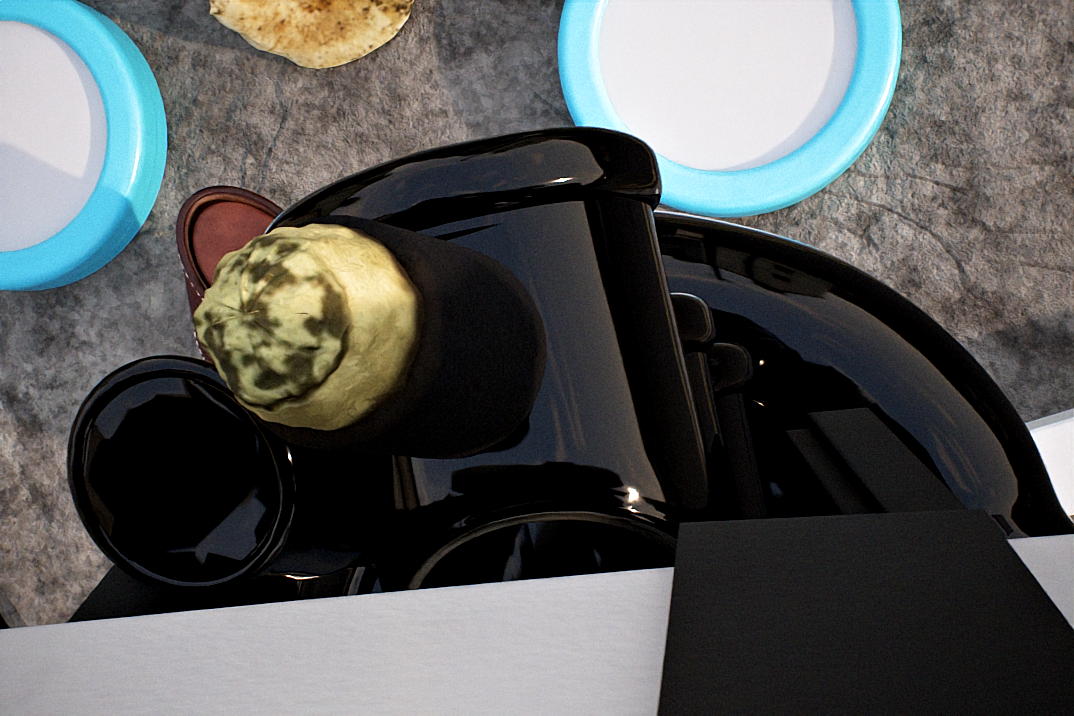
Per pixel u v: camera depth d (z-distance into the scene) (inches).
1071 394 17.84
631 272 3.79
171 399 3.77
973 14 17.96
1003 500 6.17
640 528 3.68
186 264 16.75
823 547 2.14
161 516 3.86
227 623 2.18
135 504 3.86
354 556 4.63
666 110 18.07
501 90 19.13
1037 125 17.85
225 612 2.23
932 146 18.10
